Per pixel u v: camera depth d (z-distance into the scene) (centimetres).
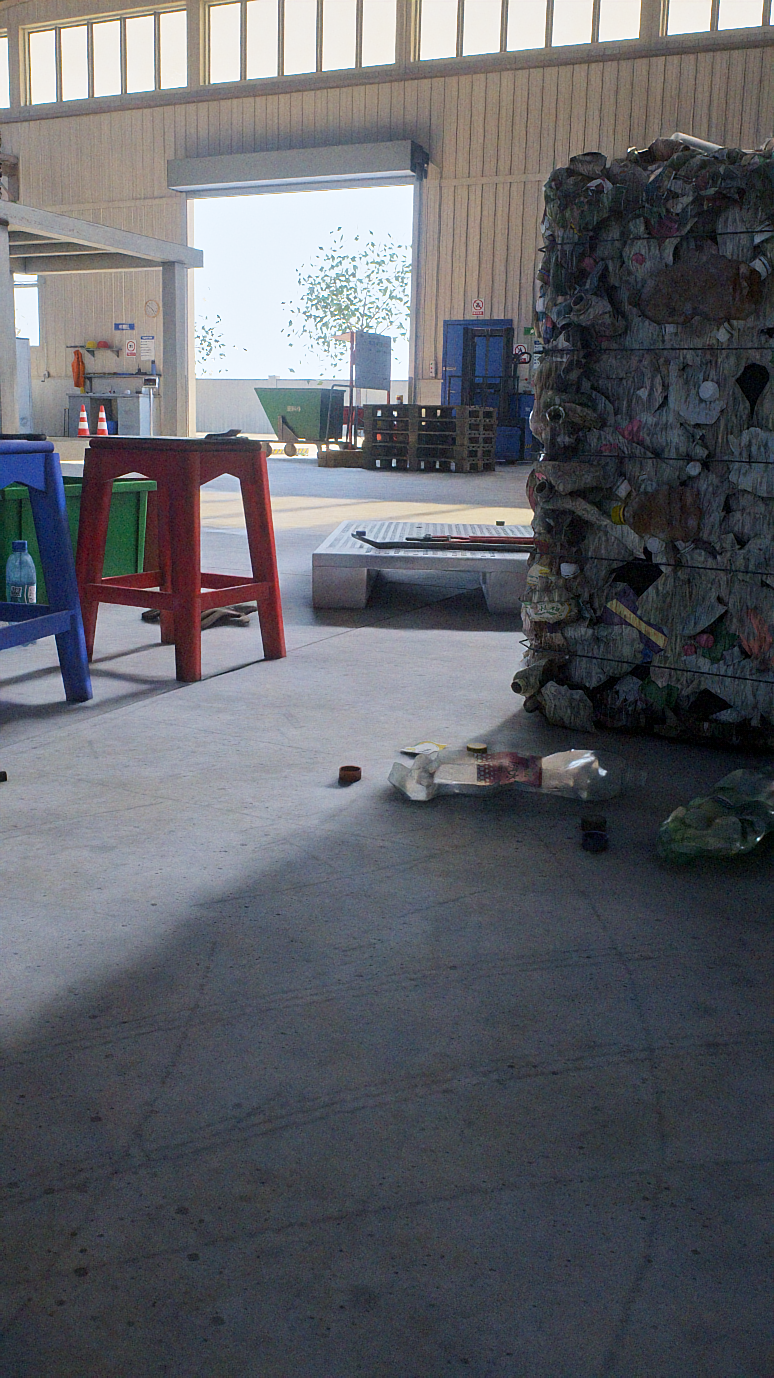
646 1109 86.6
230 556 431.7
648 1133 83.6
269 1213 74.1
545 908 122.7
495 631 287.8
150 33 1998.9
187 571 221.1
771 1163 80.3
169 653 250.8
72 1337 63.4
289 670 236.8
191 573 222.1
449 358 1868.7
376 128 1845.9
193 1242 71.2
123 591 229.6
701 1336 64.6
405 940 114.2
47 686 217.4
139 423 2055.0
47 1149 79.9
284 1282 68.1
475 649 264.0
